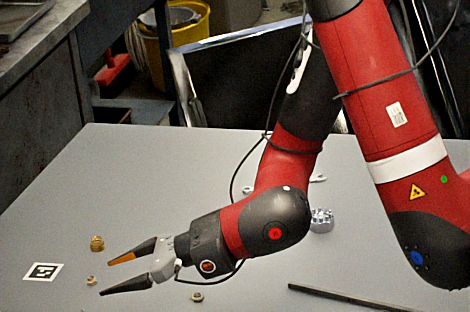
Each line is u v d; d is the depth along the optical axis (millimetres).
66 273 2306
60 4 3271
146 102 4330
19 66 2931
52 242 2418
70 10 3218
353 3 1570
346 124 3694
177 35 4702
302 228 1789
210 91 3589
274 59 3662
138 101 4345
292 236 1789
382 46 1574
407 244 1618
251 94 3623
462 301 2088
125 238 2402
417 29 3328
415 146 1581
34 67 3114
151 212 2487
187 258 1839
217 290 2199
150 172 2650
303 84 1827
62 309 2196
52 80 3205
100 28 3645
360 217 2381
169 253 1847
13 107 3004
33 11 3235
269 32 3672
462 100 3305
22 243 2427
